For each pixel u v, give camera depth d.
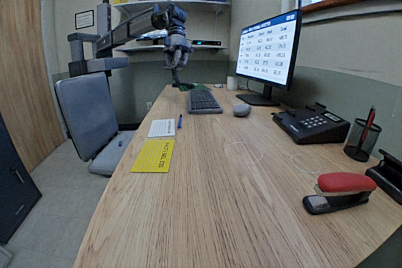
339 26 0.432
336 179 0.180
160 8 1.474
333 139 0.393
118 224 0.173
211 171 0.290
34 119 1.172
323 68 0.566
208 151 0.354
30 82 1.070
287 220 0.190
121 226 0.171
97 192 1.048
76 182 1.100
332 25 0.463
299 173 0.284
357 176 0.187
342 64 0.465
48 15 1.106
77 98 0.607
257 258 0.145
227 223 0.190
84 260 0.118
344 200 0.200
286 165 0.309
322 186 0.181
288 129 0.442
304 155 0.344
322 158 0.331
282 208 0.210
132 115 2.058
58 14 1.216
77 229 0.726
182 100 0.774
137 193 0.228
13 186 0.606
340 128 0.378
